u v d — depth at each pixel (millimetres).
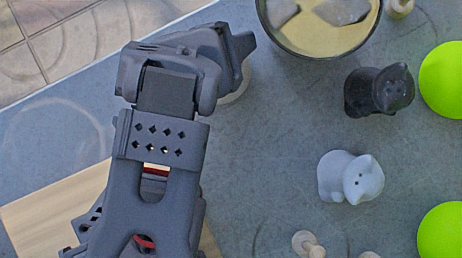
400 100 677
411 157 779
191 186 533
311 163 779
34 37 1525
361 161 670
